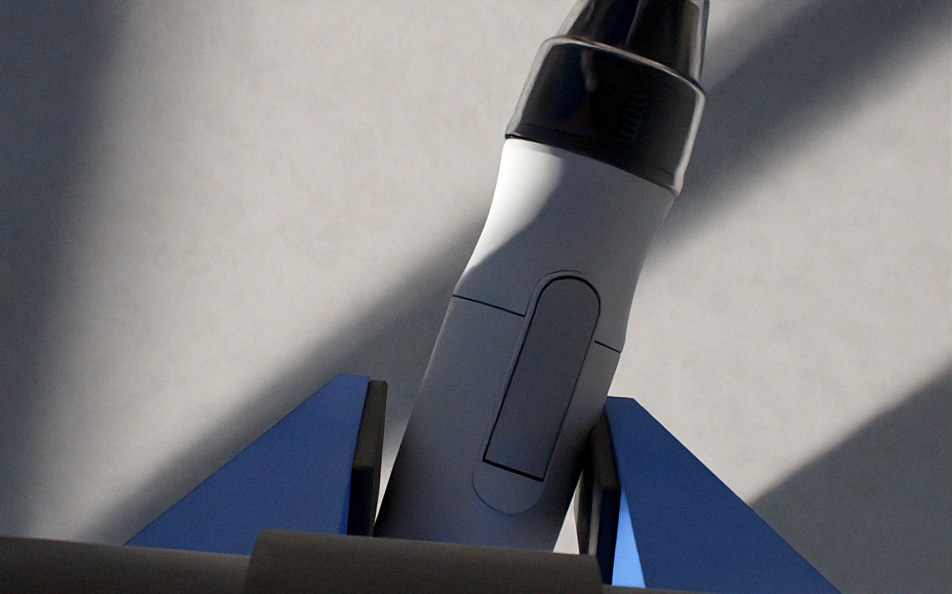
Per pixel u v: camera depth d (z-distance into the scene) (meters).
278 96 0.279
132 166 0.285
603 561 0.210
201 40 0.276
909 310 0.283
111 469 0.305
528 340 0.222
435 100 0.277
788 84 0.272
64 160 0.285
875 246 0.280
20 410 0.302
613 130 0.223
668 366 0.290
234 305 0.292
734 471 0.296
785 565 0.188
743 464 0.295
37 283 0.294
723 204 0.279
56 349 0.298
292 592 0.089
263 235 0.287
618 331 0.227
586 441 0.228
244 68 0.277
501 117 0.277
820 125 0.273
